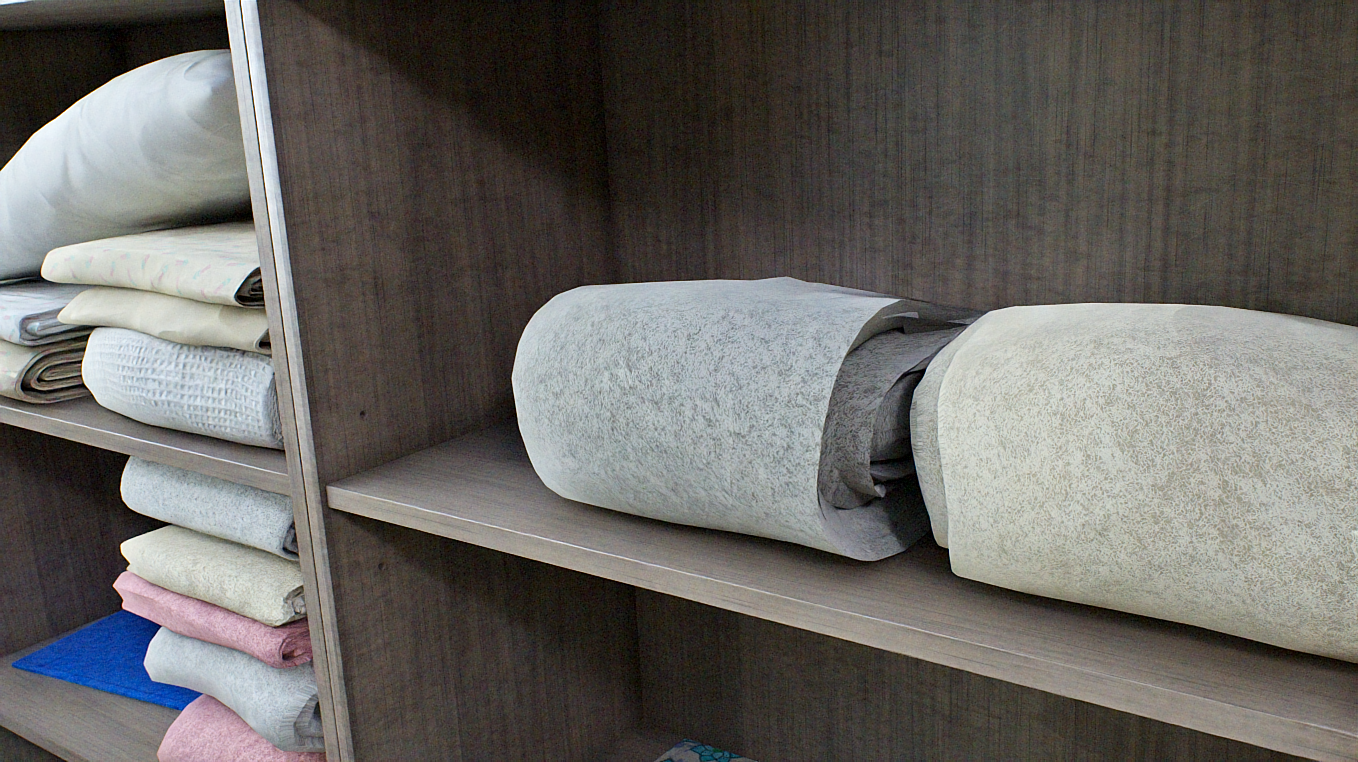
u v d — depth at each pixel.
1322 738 0.564
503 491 0.930
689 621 1.269
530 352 0.823
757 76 1.076
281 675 1.109
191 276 1.006
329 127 0.935
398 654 1.048
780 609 0.730
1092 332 0.631
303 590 1.095
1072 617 0.681
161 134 1.043
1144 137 0.899
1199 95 0.871
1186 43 0.869
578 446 0.805
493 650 1.141
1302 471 0.567
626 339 0.760
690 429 0.736
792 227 1.090
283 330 0.945
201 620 1.120
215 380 1.051
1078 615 0.683
